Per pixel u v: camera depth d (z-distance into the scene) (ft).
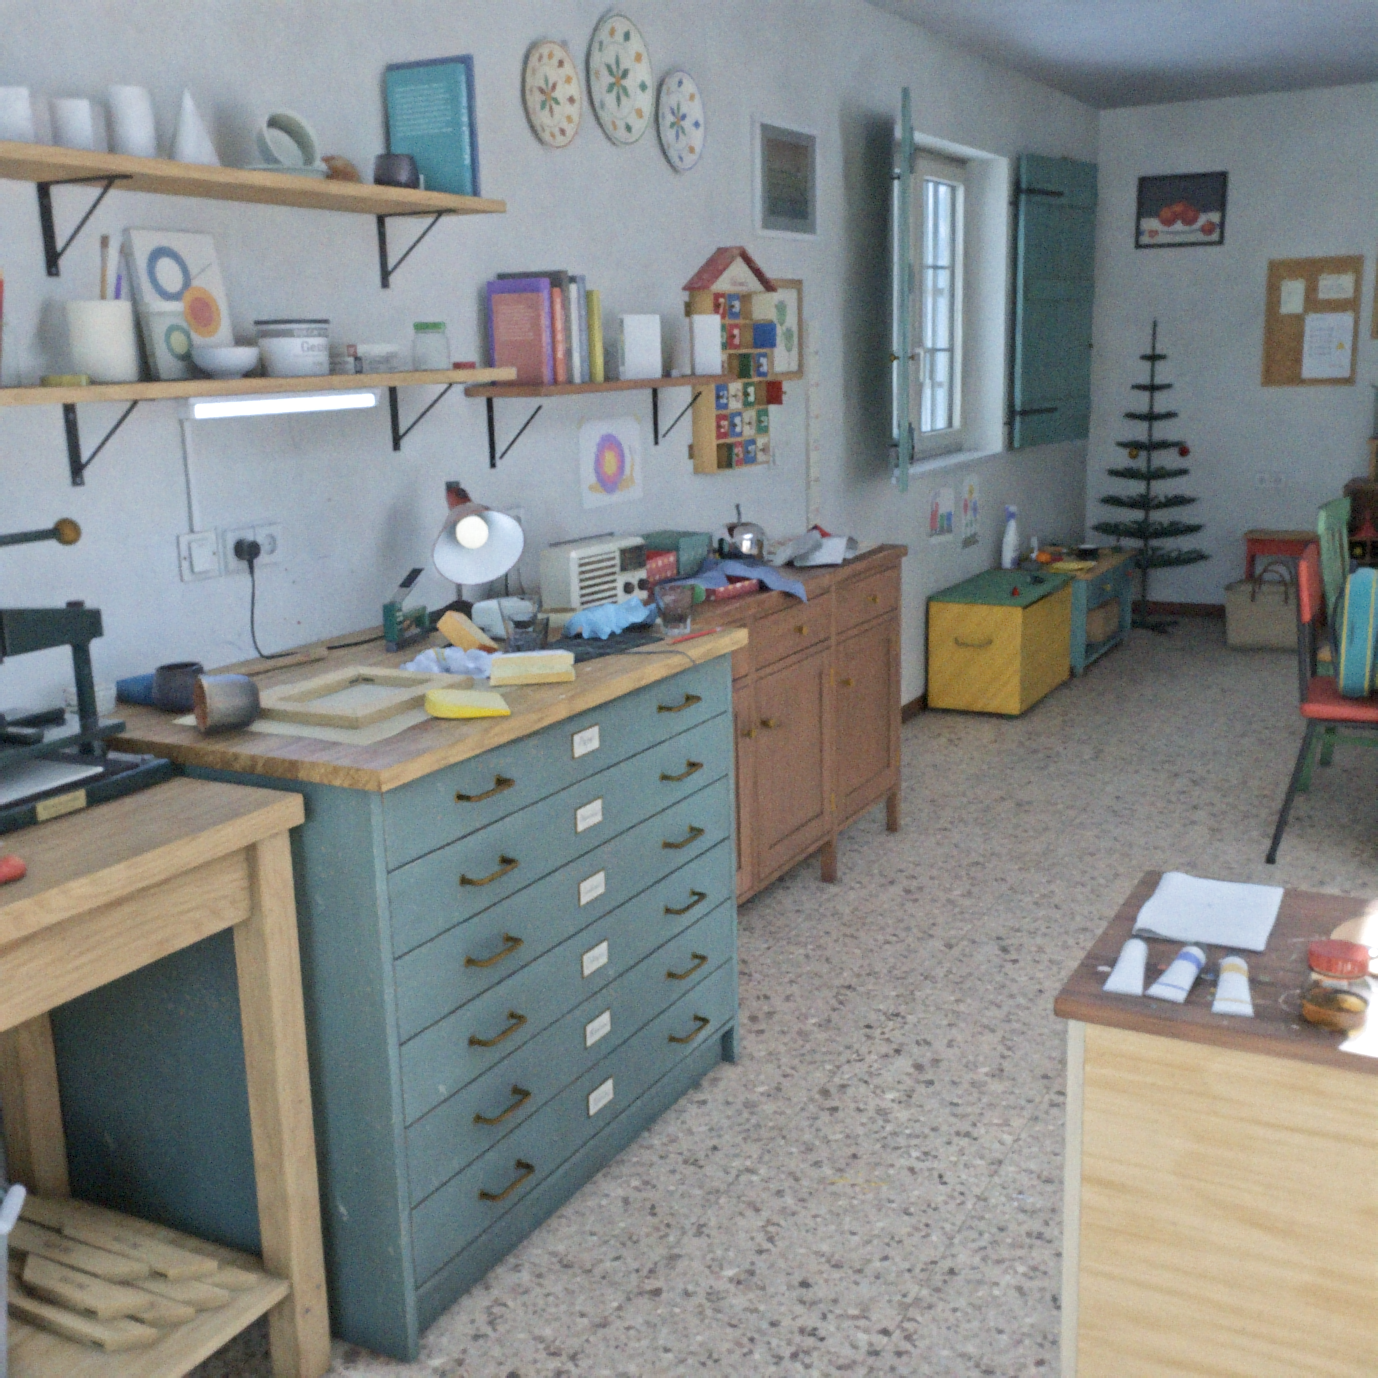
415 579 9.557
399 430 10.335
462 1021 7.572
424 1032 7.309
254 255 9.085
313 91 9.412
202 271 8.621
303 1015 7.044
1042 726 19.117
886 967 11.924
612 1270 8.130
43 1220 7.603
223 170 7.873
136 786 6.965
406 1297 7.357
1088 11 17.492
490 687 8.275
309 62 9.364
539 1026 8.195
